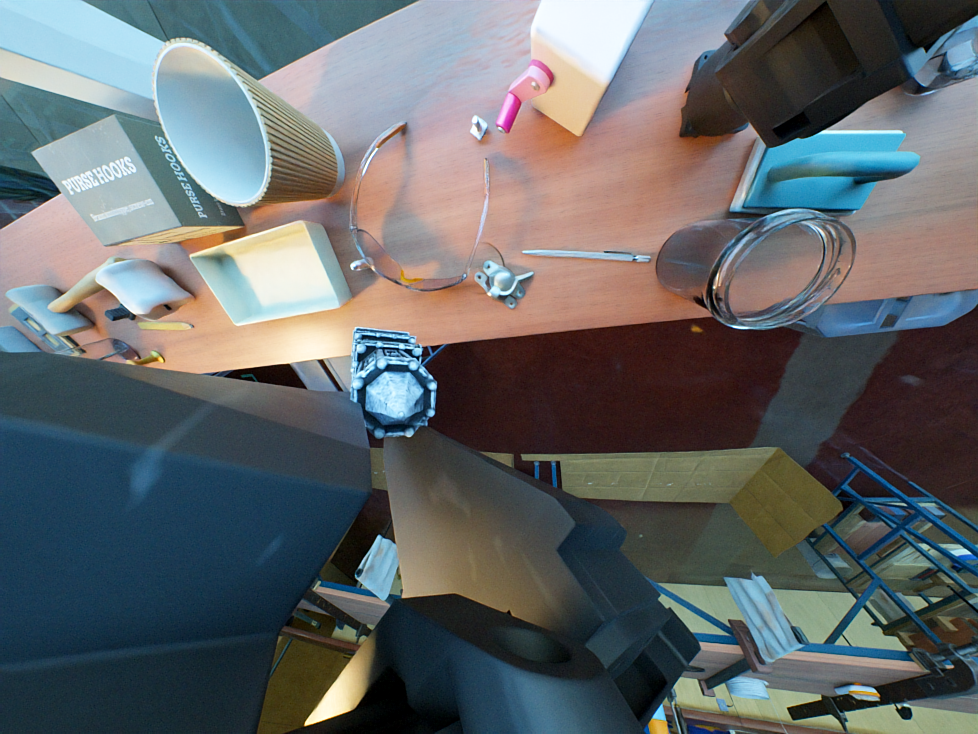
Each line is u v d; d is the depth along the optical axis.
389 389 0.061
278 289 0.359
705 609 2.631
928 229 0.216
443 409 1.895
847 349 1.228
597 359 1.492
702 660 1.055
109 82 0.230
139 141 0.222
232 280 0.362
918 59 0.090
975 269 0.225
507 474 0.053
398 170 0.263
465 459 0.062
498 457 2.079
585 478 2.063
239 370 2.045
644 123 0.214
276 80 0.234
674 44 0.186
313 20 0.898
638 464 1.889
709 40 0.182
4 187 0.723
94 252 0.379
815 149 0.192
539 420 1.809
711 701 2.092
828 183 0.201
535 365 1.578
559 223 0.268
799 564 2.328
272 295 0.366
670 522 2.240
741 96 0.133
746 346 1.308
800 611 2.450
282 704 3.385
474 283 0.317
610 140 0.224
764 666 0.866
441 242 0.296
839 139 0.186
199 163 0.197
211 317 0.413
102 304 0.440
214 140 0.205
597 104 0.167
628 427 1.723
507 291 0.304
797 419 1.489
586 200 0.252
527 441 1.939
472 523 0.053
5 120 1.248
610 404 1.645
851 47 0.101
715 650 0.960
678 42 0.185
